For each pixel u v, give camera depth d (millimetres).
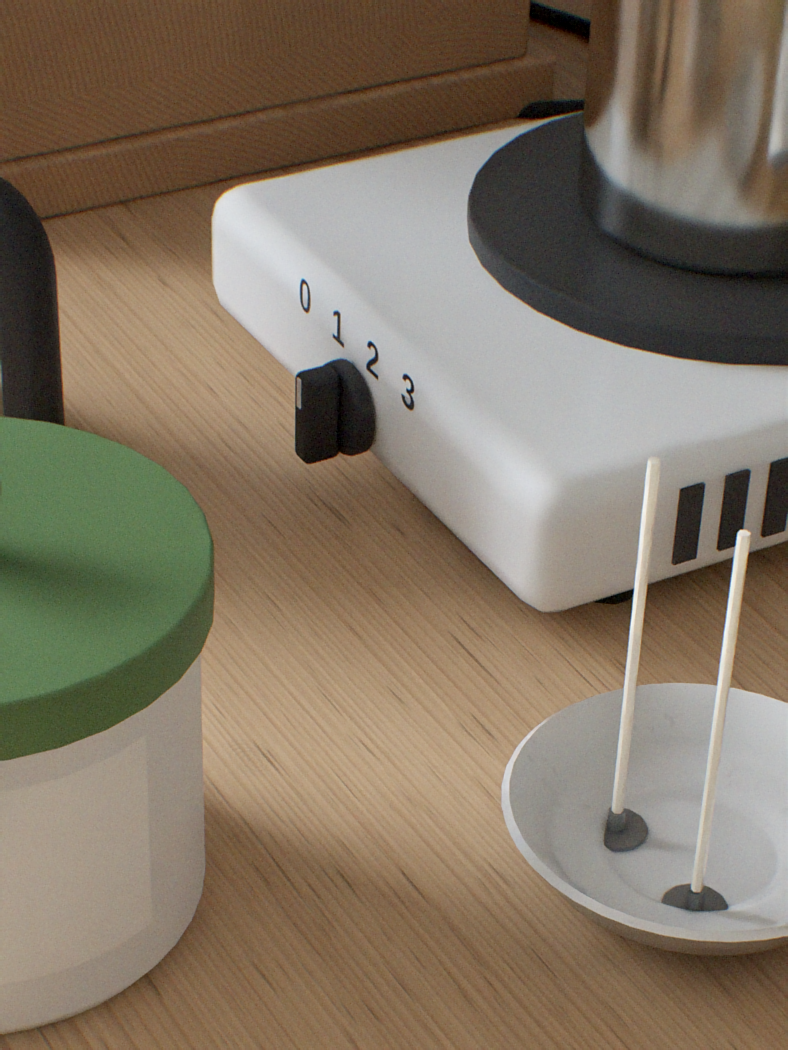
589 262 702
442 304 696
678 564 658
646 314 680
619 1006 553
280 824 597
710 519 655
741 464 651
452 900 578
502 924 573
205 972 557
